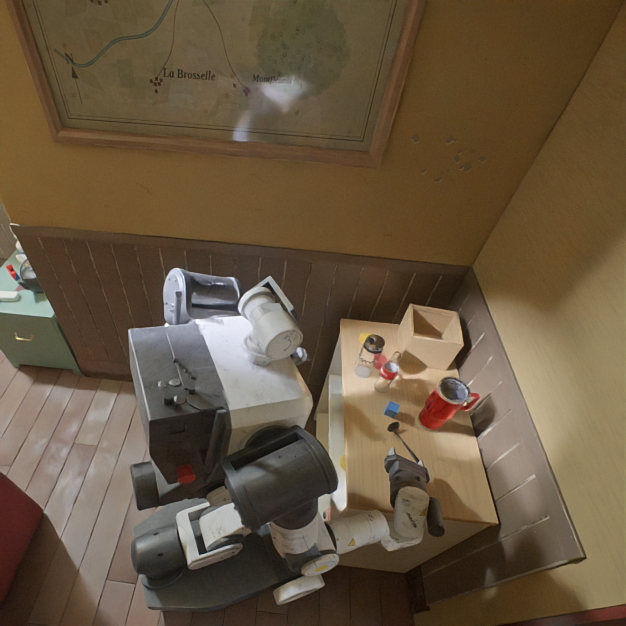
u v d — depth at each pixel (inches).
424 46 35.77
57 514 67.31
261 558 57.72
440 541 48.03
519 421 39.10
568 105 37.79
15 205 54.25
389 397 49.93
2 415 79.24
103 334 73.93
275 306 23.87
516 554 37.60
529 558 35.79
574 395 33.20
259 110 41.25
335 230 51.72
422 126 40.90
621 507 27.79
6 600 59.05
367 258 54.12
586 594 29.83
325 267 56.14
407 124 40.92
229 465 22.67
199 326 27.52
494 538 41.30
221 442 24.86
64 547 64.00
